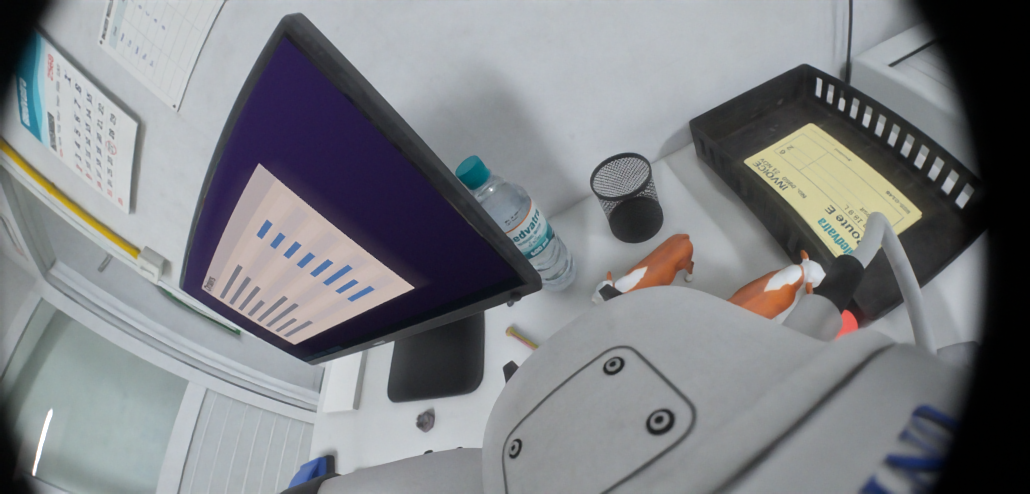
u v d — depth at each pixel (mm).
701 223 326
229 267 301
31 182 239
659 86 334
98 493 468
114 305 845
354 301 334
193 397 1055
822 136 236
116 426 715
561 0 259
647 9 257
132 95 241
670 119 372
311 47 134
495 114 373
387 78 323
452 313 342
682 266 271
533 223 322
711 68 303
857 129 196
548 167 441
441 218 233
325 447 551
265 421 1356
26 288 454
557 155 425
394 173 203
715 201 325
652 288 60
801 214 232
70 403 536
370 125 175
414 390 470
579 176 455
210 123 319
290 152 188
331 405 594
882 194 158
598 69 323
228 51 252
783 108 295
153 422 905
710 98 339
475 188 292
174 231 465
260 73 141
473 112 369
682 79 322
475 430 374
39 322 495
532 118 379
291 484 454
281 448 1362
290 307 361
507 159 428
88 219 364
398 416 474
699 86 327
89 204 353
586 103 361
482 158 425
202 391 1110
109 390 756
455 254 264
